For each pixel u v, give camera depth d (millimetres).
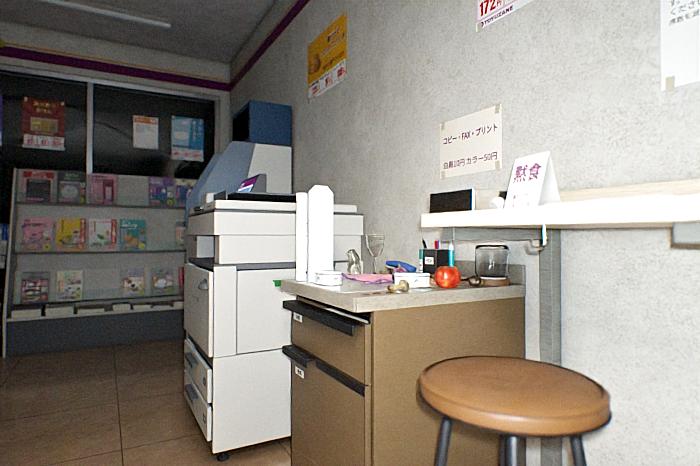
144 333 3714
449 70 1641
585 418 639
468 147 1551
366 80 2164
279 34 3253
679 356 978
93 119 3988
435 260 1539
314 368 1326
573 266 1201
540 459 1287
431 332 1157
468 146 1551
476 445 1229
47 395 2472
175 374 2848
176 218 4241
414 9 1831
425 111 1763
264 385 1812
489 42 1471
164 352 3385
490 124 1463
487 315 1255
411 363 1124
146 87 4178
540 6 1299
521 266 1334
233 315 1754
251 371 1787
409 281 1242
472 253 1531
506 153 1405
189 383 2085
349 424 1134
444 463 803
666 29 1005
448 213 981
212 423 1723
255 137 2865
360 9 2221
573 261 1201
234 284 1758
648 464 1032
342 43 2385
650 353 1030
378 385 1075
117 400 2398
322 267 1415
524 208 804
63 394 2488
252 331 1791
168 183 4176
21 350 3307
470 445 1218
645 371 1039
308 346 1366
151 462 1743
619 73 1098
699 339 946
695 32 956
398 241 1918
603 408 668
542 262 1232
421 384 785
